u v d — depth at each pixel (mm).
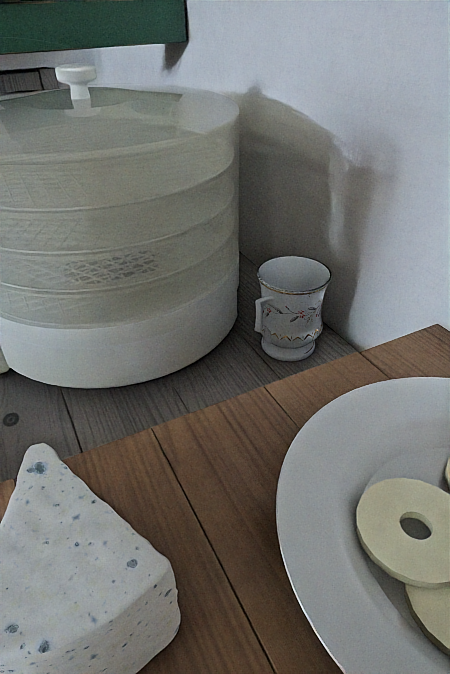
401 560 252
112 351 488
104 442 473
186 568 269
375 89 450
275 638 239
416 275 471
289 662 231
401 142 441
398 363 409
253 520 292
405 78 417
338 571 245
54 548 207
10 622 184
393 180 463
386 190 475
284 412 365
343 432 318
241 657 233
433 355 417
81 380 509
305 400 375
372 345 565
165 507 300
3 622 184
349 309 586
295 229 643
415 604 238
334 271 591
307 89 539
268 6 559
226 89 702
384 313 530
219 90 722
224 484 313
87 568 201
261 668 229
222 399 519
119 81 1155
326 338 604
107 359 494
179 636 241
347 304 587
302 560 246
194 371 557
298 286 578
